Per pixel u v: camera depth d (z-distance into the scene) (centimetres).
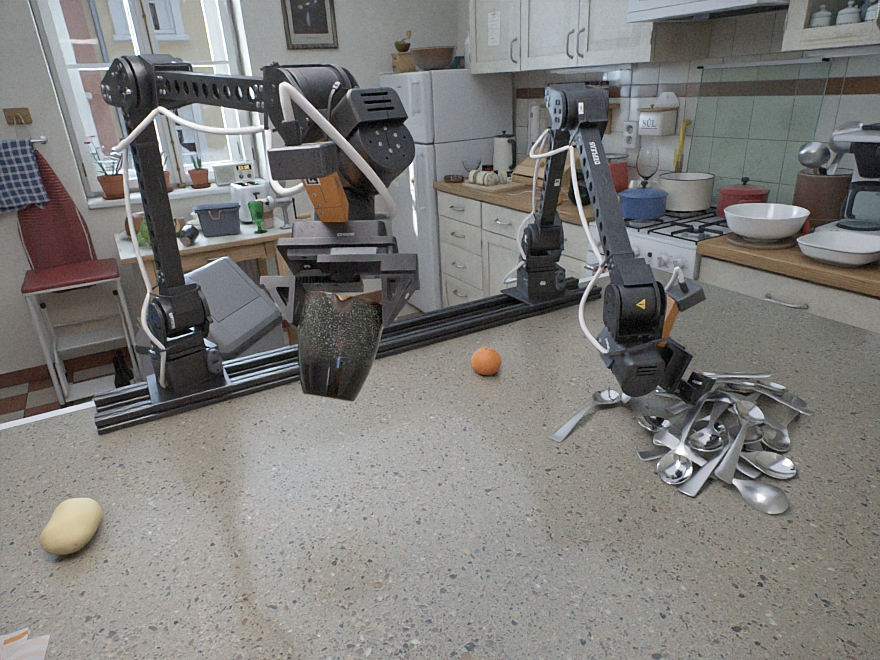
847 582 67.6
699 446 88.3
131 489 90.0
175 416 109.5
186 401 110.2
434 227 346.6
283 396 114.4
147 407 107.2
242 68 345.6
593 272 226.4
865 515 77.1
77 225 307.8
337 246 52.5
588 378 114.6
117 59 80.3
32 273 296.1
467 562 72.8
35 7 294.5
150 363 203.2
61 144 299.4
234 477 91.3
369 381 118.2
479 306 147.1
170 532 80.7
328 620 66.1
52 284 278.4
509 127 350.5
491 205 293.0
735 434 90.9
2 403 303.8
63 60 302.6
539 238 138.4
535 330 137.5
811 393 105.4
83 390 299.9
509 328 139.3
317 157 43.5
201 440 101.5
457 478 88.1
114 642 65.2
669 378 93.3
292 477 90.5
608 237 92.5
